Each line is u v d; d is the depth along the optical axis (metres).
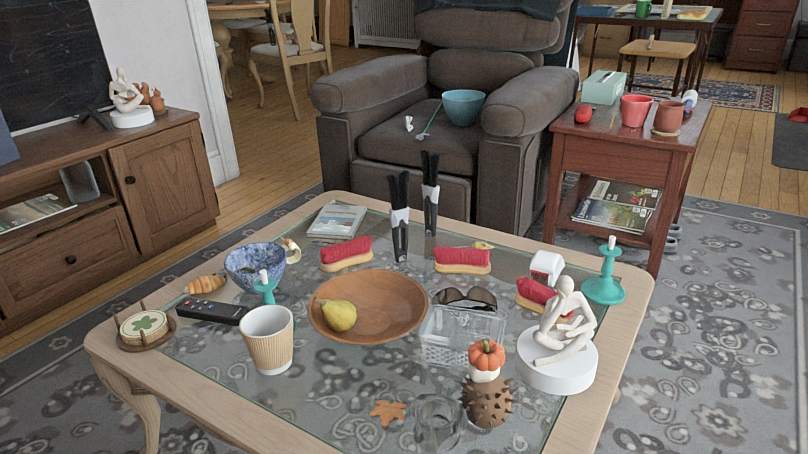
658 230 1.979
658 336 1.789
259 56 3.988
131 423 1.527
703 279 2.068
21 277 1.842
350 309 1.114
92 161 2.071
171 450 1.443
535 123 1.888
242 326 1.041
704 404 1.534
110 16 2.294
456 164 2.061
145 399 1.281
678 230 2.290
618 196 2.374
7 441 1.486
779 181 2.839
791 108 3.917
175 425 1.516
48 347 1.821
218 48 4.265
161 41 2.516
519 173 1.940
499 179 1.981
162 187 2.223
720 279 2.065
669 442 1.425
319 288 1.211
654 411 1.516
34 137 2.052
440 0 2.471
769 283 2.035
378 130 2.256
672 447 1.411
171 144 2.213
